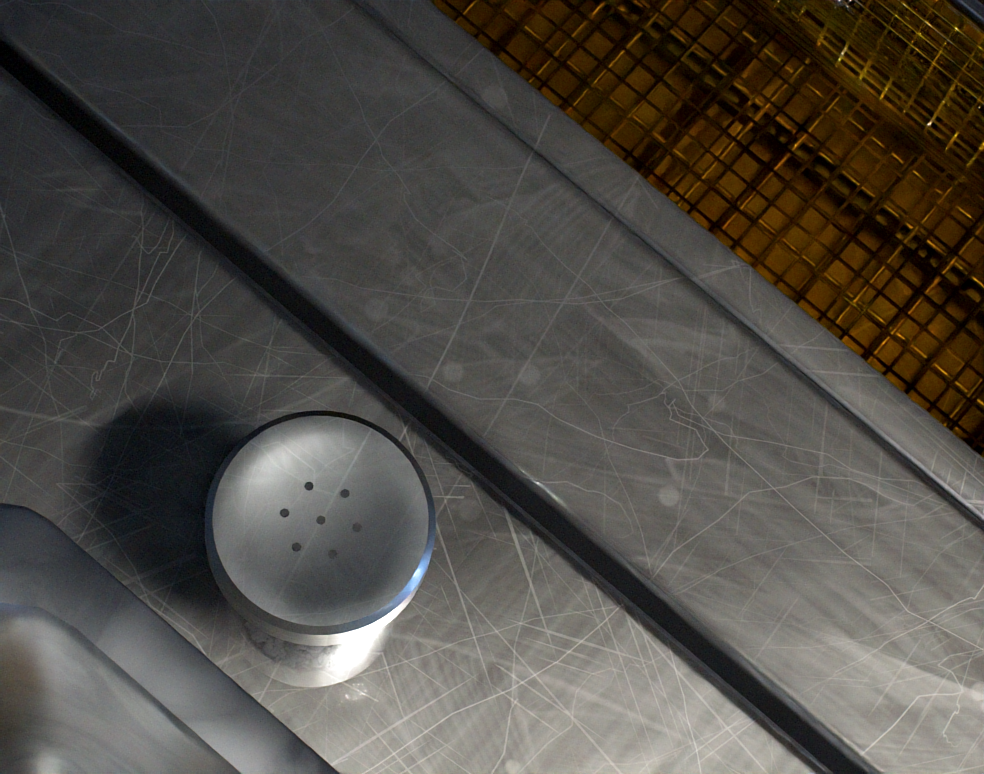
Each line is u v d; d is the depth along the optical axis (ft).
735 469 2.042
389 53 2.110
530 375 2.048
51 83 2.087
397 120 2.095
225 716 1.628
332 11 2.115
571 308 2.066
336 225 2.067
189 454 2.008
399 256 2.065
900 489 2.050
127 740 1.730
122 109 2.077
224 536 1.736
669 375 2.058
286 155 2.079
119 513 1.991
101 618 1.638
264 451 1.753
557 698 1.983
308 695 1.967
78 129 2.132
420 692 1.975
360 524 1.748
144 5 2.102
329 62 2.103
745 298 2.094
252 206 2.065
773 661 2.005
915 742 1.998
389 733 1.965
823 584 2.024
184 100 2.084
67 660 1.677
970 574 2.036
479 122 2.101
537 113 2.121
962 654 2.019
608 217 2.090
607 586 2.011
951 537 2.043
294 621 1.725
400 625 1.987
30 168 2.058
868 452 2.055
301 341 2.040
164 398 2.018
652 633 2.003
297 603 1.728
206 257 2.051
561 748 1.973
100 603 1.640
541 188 2.090
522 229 2.080
